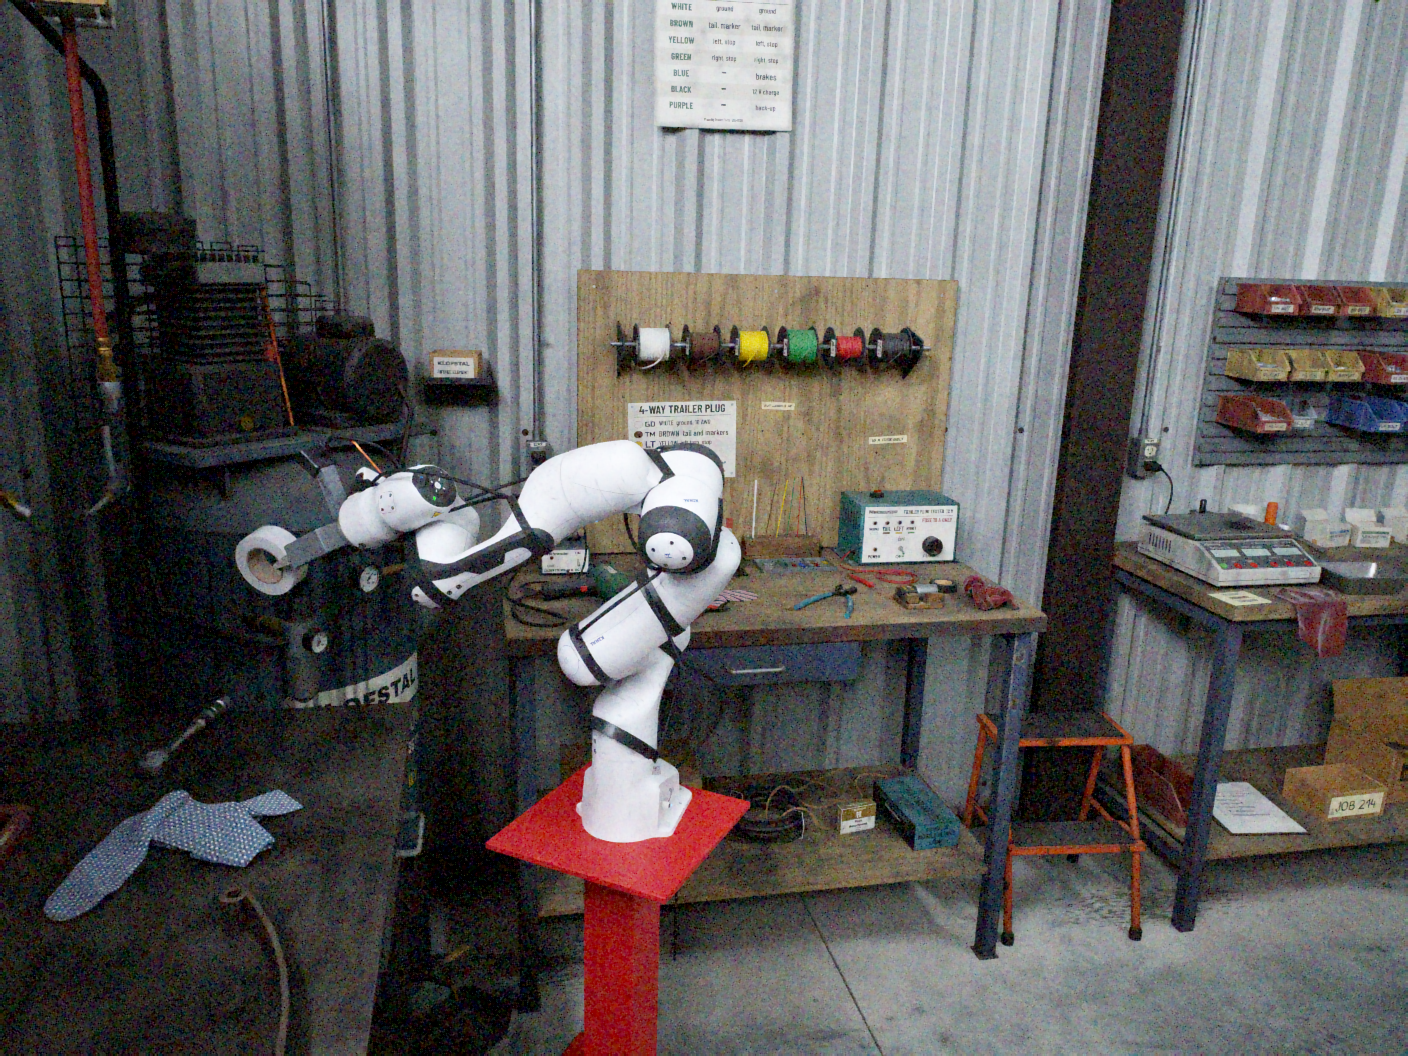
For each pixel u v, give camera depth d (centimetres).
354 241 246.3
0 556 183.8
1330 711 341.5
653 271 257.7
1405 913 282.9
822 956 258.0
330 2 233.2
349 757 168.0
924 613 234.3
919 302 273.3
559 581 235.3
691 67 249.0
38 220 207.6
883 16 255.6
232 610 194.2
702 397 267.7
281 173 239.2
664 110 249.6
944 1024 236.0
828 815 275.4
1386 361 298.8
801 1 253.1
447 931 263.1
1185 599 267.1
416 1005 236.9
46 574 206.5
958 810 319.5
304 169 238.3
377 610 207.9
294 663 185.4
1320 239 295.4
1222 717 257.0
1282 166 289.9
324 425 214.1
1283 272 298.3
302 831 145.9
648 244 260.3
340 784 159.4
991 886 254.1
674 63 248.0
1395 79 290.4
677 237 260.2
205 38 230.0
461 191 248.4
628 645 164.6
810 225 267.3
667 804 180.8
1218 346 295.8
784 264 266.0
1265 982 253.4
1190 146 280.3
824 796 285.2
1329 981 254.4
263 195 239.7
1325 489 319.6
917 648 294.1
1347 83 285.3
